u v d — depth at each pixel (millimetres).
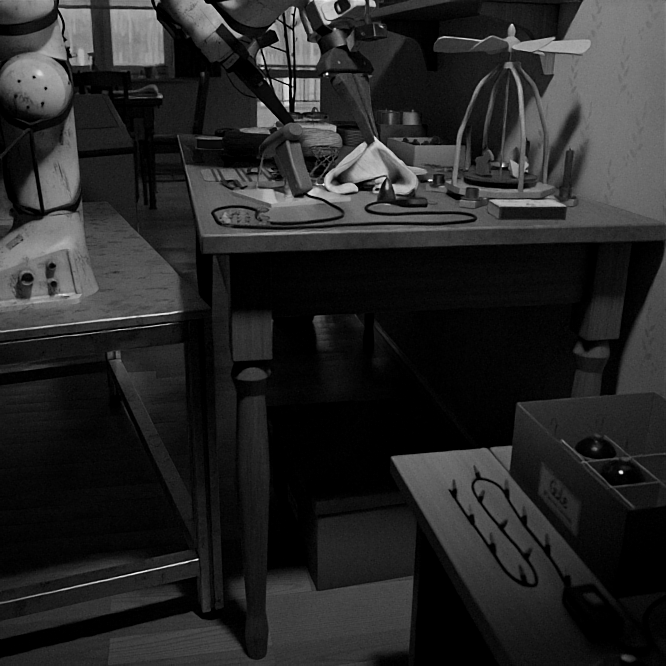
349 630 1431
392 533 1541
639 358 1294
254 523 1257
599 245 1216
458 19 1993
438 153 1764
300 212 1212
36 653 1357
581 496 878
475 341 2004
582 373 1307
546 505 965
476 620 816
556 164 1536
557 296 1251
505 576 856
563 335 1547
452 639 1160
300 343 2909
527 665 727
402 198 1271
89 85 4987
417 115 2024
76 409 2327
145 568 1371
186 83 7403
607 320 1263
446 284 1205
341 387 2518
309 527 1557
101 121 3402
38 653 1357
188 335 1264
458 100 2026
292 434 1734
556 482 935
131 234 1797
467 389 2077
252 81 1565
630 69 1271
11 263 1237
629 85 1277
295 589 1542
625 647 745
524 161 1278
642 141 1252
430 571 1111
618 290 1249
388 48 2619
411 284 1194
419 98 2333
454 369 2166
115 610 1471
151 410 2329
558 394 1580
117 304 1275
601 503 836
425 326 2396
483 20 1840
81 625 1429
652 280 1247
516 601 816
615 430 1083
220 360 2730
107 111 3451
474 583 844
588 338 1266
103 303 1279
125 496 1864
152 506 1824
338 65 1352
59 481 1924
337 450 1665
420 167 1765
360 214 1203
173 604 1492
